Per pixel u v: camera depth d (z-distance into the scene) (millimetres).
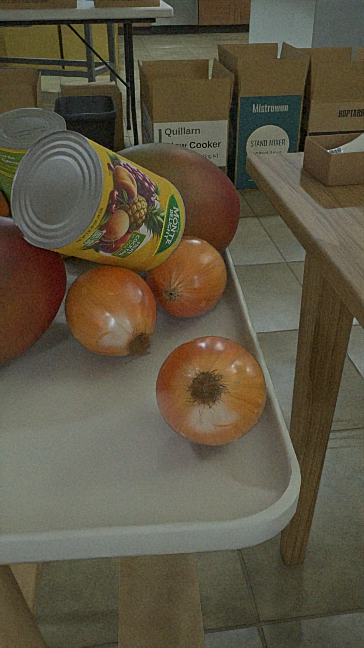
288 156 844
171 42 7184
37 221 392
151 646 673
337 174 733
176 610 709
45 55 5344
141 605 714
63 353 454
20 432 381
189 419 332
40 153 394
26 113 612
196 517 324
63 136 385
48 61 4711
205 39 7390
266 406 393
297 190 729
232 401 327
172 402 335
